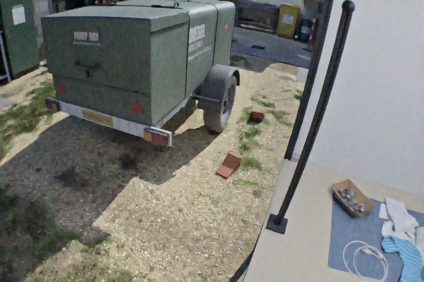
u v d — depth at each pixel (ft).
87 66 4.603
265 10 22.614
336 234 2.417
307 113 3.051
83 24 4.290
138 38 4.098
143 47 4.164
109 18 4.053
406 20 2.021
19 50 10.244
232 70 7.076
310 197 2.854
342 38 1.406
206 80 6.855
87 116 5.662
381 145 2.851
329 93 1.615
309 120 3.087
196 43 6.072
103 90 5.103
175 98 5.886
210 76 6.889
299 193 2.897
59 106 5.857
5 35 9.132
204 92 6.800
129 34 4.109
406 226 2.360
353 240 2.352
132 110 5.094
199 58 6.561
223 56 8.571
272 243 2.311
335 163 3.247
